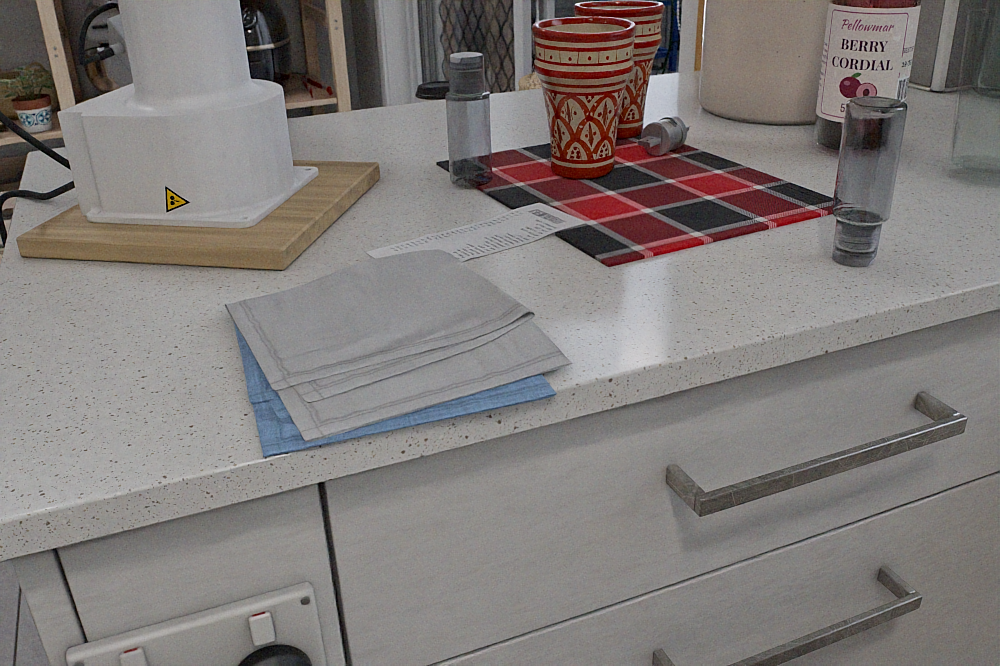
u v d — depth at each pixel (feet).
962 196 2.202
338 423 1.327
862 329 1.644
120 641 1.359
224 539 1.382
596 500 1.654
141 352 1.580
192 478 1.245
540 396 1.393
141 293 1.812
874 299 1.687
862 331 1.646
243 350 1.544
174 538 1.348
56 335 1.651
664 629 1.890
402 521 1.501
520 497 1.579
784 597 2.010
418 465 1.466
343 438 1.304
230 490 1.275
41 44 9.943
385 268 1.760
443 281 1.733
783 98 2.806
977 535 2.224
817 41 2.723
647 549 1.764
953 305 1.717
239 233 1.963
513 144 2.734
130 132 1.948
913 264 1.831
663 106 3.129
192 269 1.918
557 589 1.713
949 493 2.096
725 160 2.493
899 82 2.407
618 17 2.511
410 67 10.088
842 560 2.038
